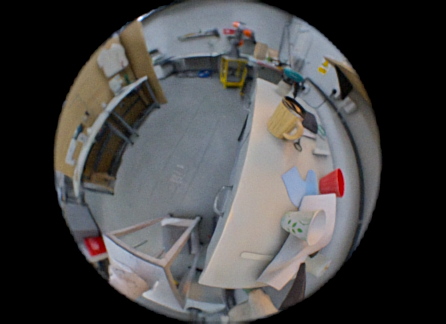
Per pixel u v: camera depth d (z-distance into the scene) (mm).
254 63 726
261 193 212
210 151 1183
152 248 682
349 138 130
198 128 1308
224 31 696
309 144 277
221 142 1233
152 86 1145
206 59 1792
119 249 107
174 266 611
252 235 174
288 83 299
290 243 132
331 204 100
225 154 1174
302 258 55
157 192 976
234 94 1674
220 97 1608
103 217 659
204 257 714
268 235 171
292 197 203
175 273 554
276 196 209
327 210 103
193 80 1948
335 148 246
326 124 316
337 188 120
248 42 1000
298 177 223
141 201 912
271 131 272
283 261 100
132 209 852
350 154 133
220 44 1237
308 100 491
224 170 1103
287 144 267
